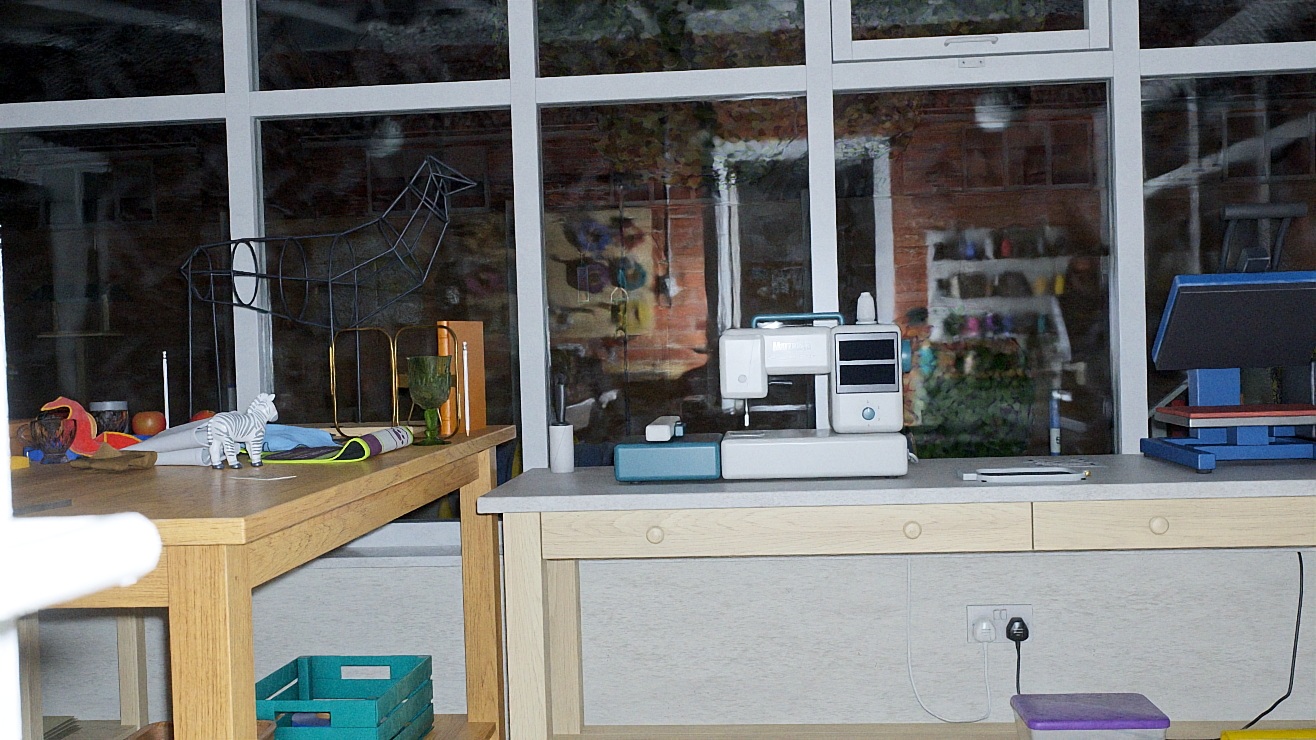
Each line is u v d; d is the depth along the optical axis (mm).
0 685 376
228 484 1809
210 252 8287
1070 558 2934
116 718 3124
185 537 1443
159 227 8296
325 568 3073
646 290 8071
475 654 2891
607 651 3024
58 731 2882
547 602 2520
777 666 2993
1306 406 2573
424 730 2789
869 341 2559
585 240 8098
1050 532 2389
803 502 2380
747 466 2537
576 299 8110
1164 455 2655
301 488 1726
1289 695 2833
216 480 1872
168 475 1974
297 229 8239
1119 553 2895
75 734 2926
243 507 1532
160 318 8327
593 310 8100
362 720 2504
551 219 8108
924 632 2964
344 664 2876
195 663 1487
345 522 1974
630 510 2450
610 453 6150
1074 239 7855
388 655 2867
